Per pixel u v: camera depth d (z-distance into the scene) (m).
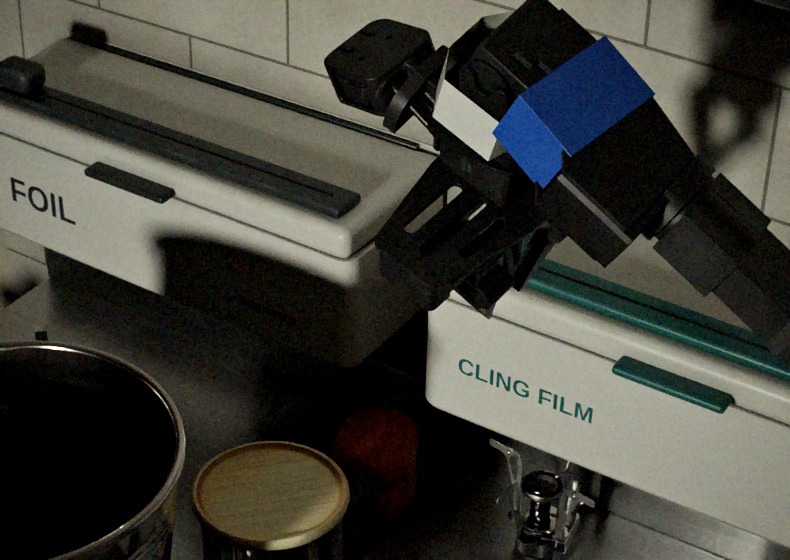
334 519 1.107
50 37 1.434
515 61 0.741
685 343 1.051
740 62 1.073
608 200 0.726
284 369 1.447
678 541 1.286
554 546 1.261
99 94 1.321
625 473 1.121
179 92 1.325
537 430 1.147
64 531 1.107
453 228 0.855
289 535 1.097
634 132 0.741
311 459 1.163
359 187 1.204
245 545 1.088
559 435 1.138
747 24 1.056
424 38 0.850
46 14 1.422
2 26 1.463
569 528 1.264
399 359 1.380
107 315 1.527
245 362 1.471
